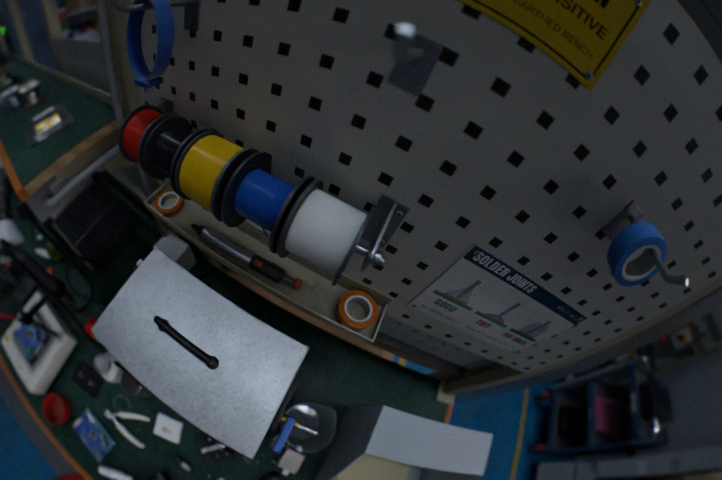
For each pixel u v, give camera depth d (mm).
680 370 687
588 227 162
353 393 553
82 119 237
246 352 268
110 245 520
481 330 320
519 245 208
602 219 150
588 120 112
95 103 267
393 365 624
